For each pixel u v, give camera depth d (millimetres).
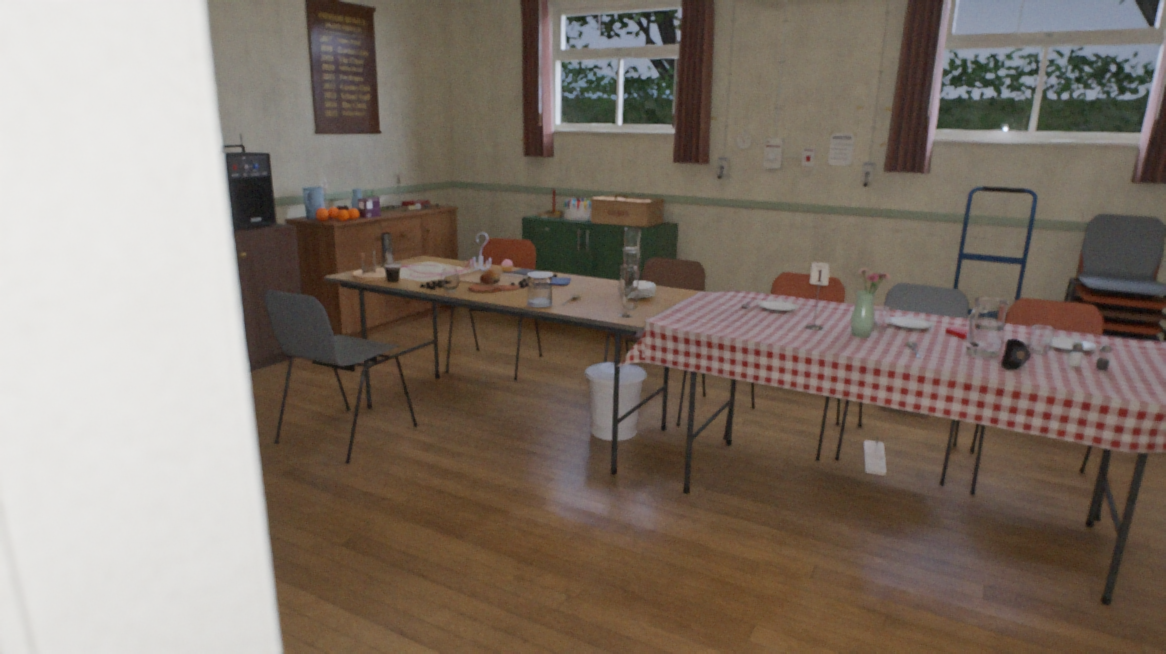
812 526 2835
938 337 2807
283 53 4816
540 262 5766
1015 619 2308
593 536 2743
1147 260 4063
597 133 5732
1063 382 2319
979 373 2376
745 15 4980
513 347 5039
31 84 313
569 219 5646
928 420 3886
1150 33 3998
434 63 6084
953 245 4687
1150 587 2479
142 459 382
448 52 6213
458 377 4430
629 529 2795
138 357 372
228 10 4436
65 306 339
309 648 2135
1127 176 4161
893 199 4798
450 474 3208
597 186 5842
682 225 5566
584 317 3021
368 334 5256
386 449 3442
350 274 3793
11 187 313
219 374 415
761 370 2683
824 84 4838
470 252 6631
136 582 389
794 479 3212
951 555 2653
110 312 357
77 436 352
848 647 2174
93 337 352
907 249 4828
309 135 5096
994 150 4453
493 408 3958
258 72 4677
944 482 3168
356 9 5263
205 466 415
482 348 5006
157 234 371
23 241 320
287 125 4927
